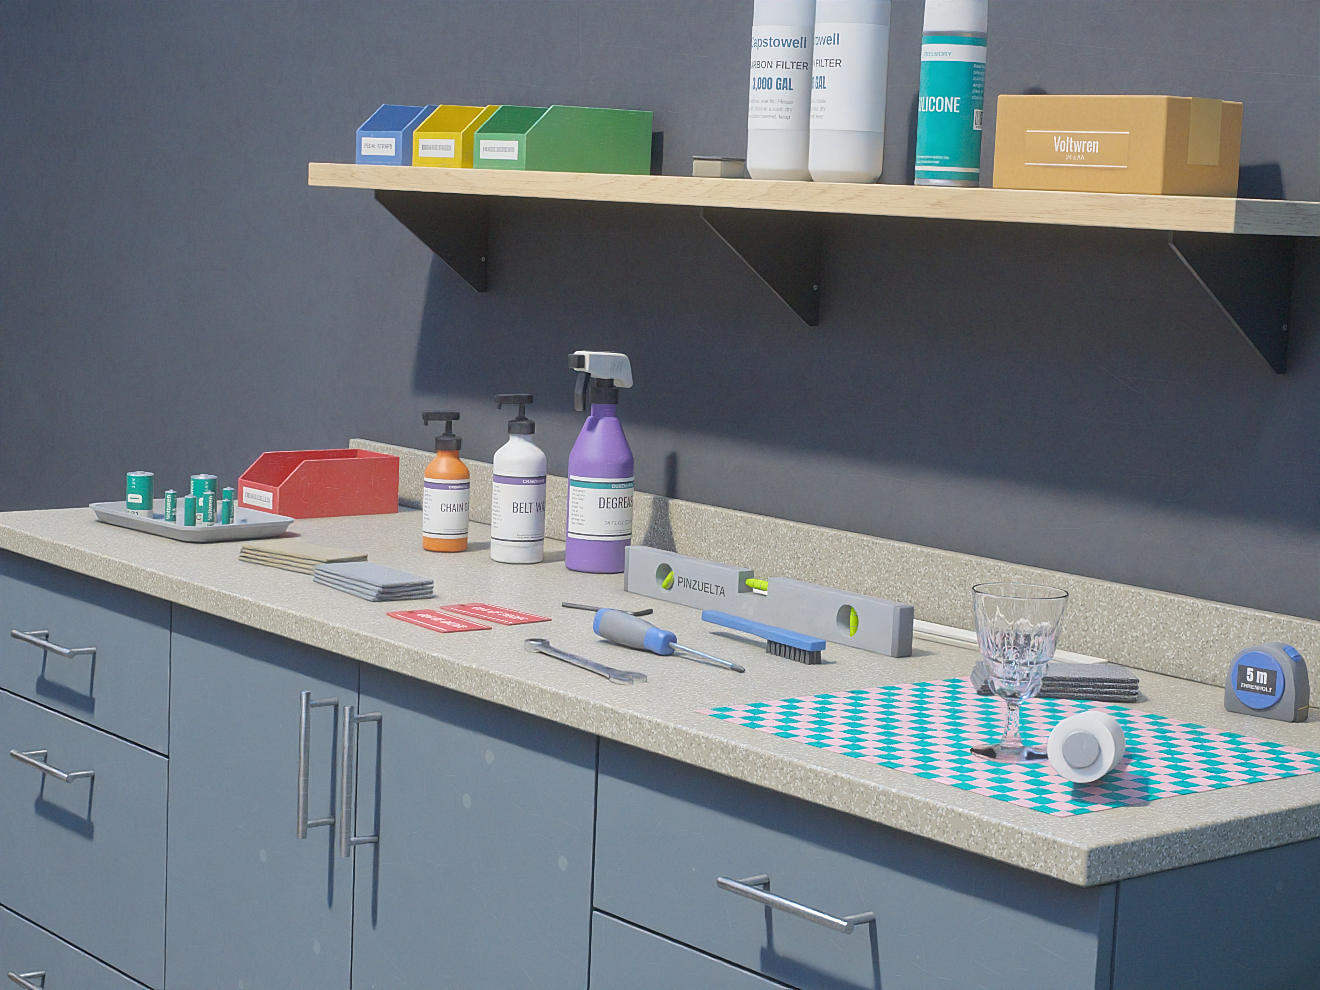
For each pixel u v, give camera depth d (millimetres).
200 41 3958
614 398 3008
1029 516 2665
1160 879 1898
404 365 3560
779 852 2130
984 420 2708
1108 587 2562
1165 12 2494
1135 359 2544
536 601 2796
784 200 2611
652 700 2287
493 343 3393
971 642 2609
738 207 2668
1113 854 1853
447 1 3438
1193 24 2468
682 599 2809
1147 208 2244
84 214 4288
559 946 2377
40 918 3235
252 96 3845
